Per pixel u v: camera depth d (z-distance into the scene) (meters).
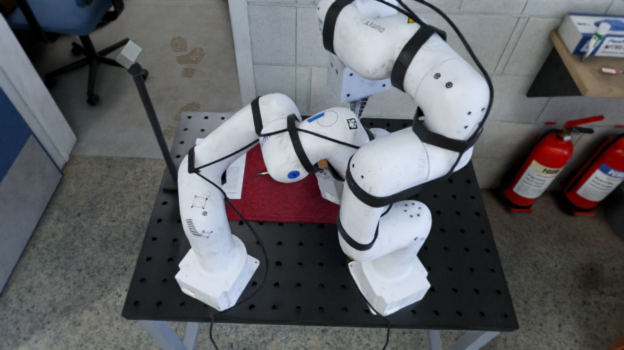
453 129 0.501
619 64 1.196
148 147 2.081
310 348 1.507
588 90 1.122
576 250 1.790
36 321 1.535
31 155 1.714
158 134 0.927
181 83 2.390
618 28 1.193
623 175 1.609
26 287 1.614
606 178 1.641
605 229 1.861
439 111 0.494
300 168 0.634
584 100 1.527
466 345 1.035
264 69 1.461
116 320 1.547
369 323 0.868
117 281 1.641
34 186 1.744
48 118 1.861
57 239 1.748
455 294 0.913
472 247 0.987
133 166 2.003
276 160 0.624
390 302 0.820
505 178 1.913
